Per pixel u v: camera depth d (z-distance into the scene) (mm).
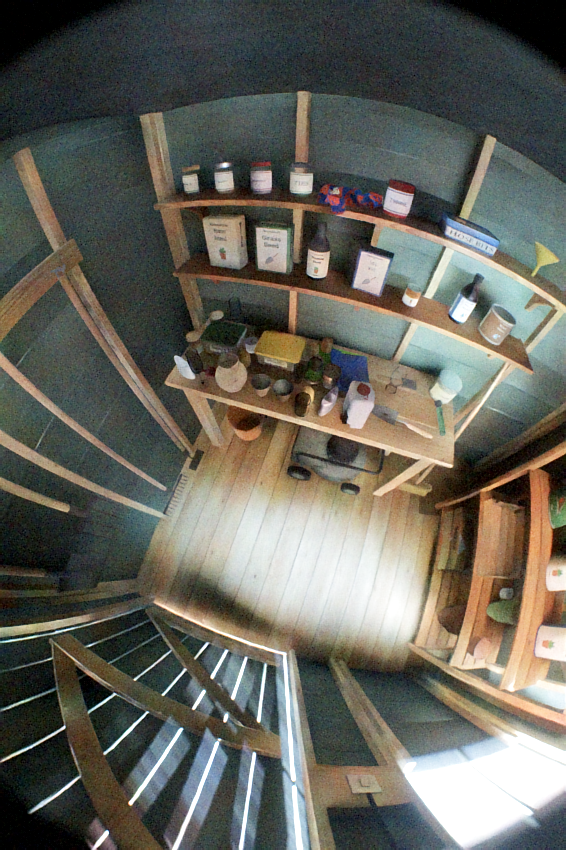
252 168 660
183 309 1290
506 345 792
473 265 715
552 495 794
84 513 805
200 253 1025
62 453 777
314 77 244
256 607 1443
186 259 1084
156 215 800
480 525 1153
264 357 1255
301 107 397
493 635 846
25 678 253
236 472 1871
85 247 580
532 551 715
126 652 694
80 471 886
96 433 942
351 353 1272
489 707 545
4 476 526
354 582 1517
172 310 1202
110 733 257
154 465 1474
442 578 1396
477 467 1810
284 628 1378
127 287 853
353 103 365
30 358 550
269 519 1719
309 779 253
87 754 146
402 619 1375
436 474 1859
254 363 1237
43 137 199
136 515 1386
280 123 481
